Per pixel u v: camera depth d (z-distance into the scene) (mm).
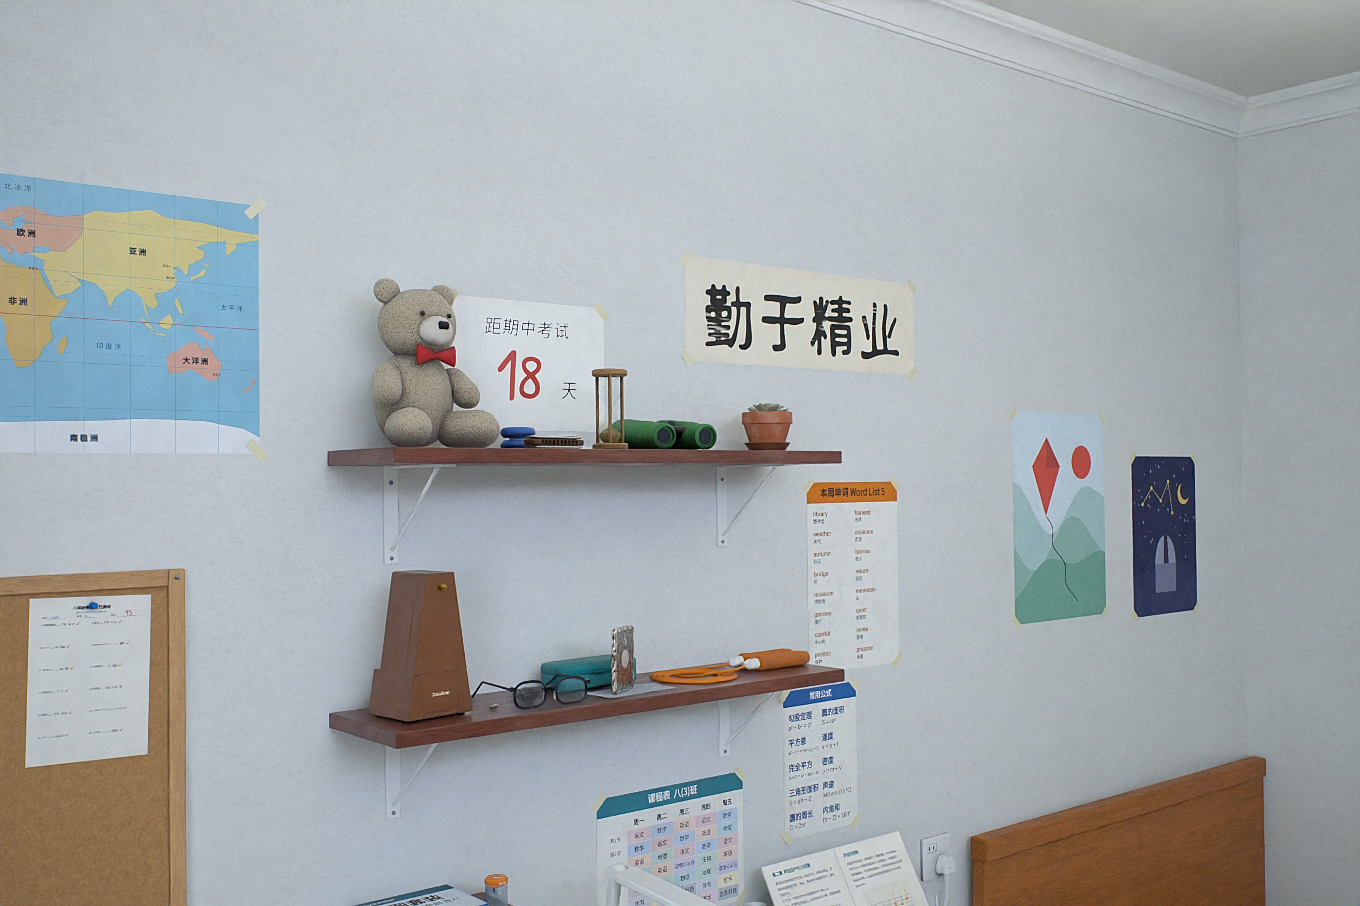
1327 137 3437
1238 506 3596
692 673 2256
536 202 2159
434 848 2016
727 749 2393
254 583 1846
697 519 2365
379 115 1983
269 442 1864
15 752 1636
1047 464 3039
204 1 1818
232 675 1823
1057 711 3046
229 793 1817
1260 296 3574
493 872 2082
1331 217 3428
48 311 1681
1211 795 3369
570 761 2179
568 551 2185
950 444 2820
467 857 2052
